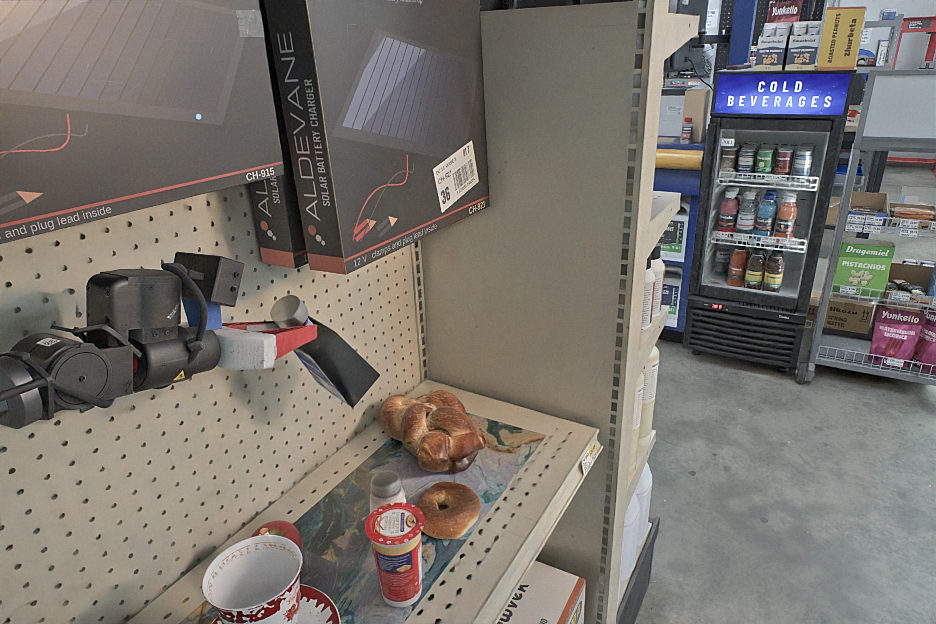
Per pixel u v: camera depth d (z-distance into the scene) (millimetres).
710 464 2233
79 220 492
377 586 769
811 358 2733
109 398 517
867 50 6543
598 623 1326
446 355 1216
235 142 608
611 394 1056
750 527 1939
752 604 1676
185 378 592
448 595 760
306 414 957
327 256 746
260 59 617
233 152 608
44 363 470
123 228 653
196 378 766
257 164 636
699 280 2785
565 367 1086
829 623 1614
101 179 501
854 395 2626
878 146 2557
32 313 589
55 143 467
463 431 985
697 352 3001
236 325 695
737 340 2910
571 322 1046
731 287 2736
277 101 712
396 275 1104
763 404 2586
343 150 707
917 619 1616
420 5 793
